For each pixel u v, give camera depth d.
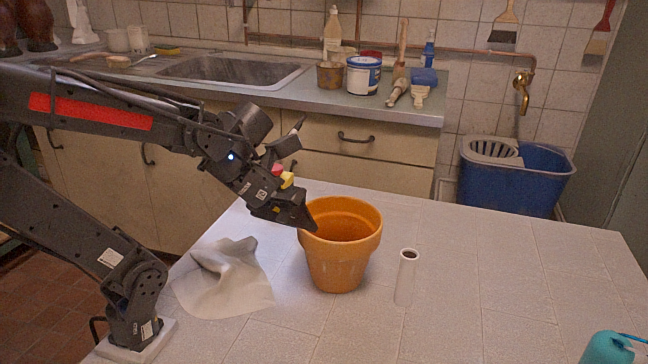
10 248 1.725
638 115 1.186
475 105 1.704
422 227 0.872
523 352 0.599
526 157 1.624
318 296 0.687
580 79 1.551
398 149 1.277
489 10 1.533
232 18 1.833
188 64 1.709
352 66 1.269
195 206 1.637
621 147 1.258
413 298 0.688
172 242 1.775
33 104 0.378
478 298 0.692
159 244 1.805
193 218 1.671
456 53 1.634
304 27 1.760
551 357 0.592
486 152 1.606
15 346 1.487
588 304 0.687
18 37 1.986
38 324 1.576
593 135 1.492
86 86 0.410
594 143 1.471
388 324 0.638
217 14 1.845
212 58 1.780
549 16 1.488
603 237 0.858
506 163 1.407
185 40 1.933
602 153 1.389
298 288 0.702
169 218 1.712
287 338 0.609
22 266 1.862
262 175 0.608
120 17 1.993
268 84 1.755
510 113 1.679
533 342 0.615
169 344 0.595
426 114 1.182
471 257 0.788
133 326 0.546
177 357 0.576
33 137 2.352
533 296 0.700
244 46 1.861
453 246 0.817
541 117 1.652
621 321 0.656
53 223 0.426
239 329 0.622
